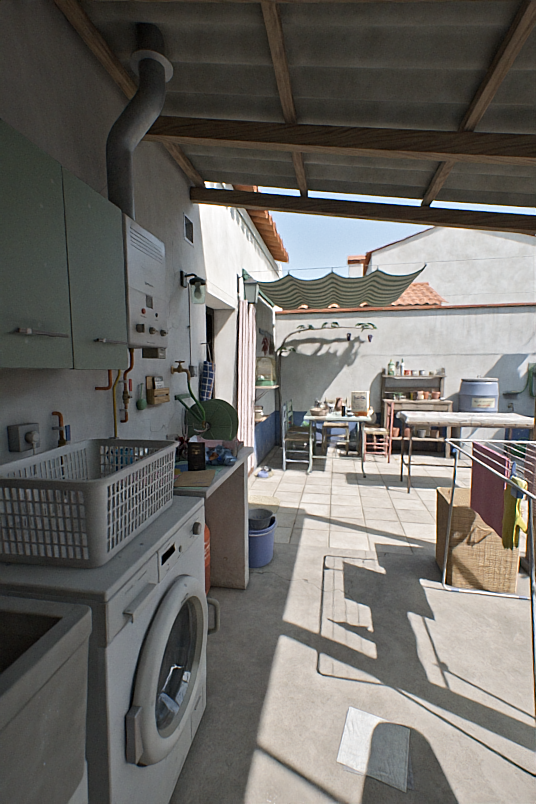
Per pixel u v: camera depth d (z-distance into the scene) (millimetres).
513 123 1646
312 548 2747
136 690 912
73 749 696
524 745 1334
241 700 1499
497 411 5746
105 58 1564
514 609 2067
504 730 1386
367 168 2224
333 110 1758
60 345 1037
